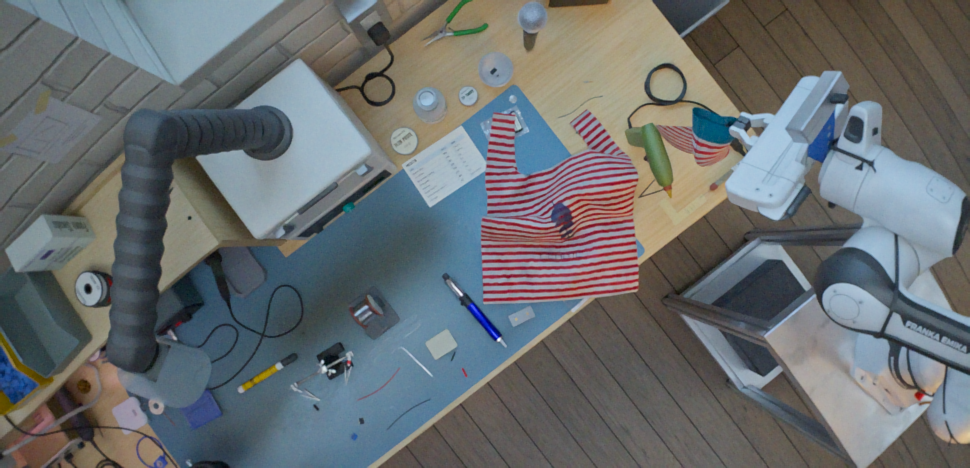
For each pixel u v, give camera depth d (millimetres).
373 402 1241
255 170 989
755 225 2057
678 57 1260
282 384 1241
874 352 1178
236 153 989
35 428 1127
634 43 1260
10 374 884
